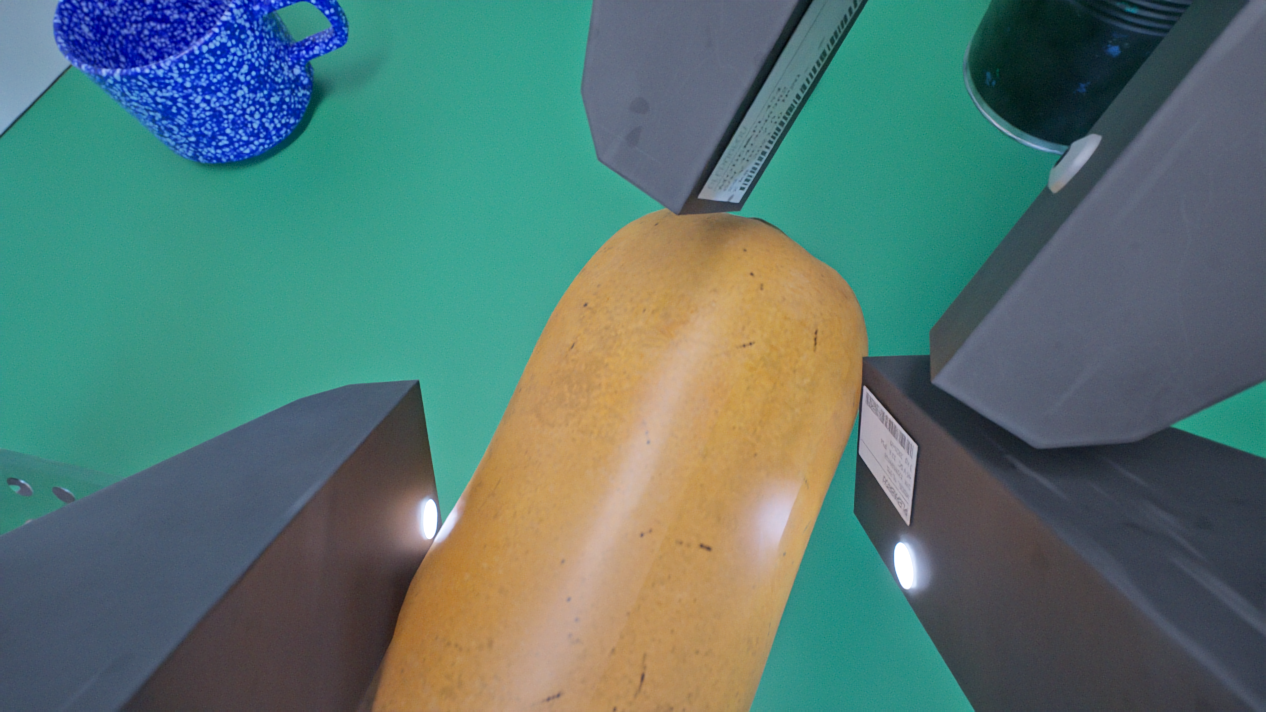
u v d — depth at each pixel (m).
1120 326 0.052
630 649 0.073
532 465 0.082
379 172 0.353
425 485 0.095
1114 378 0.053
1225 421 0.275
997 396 0.057
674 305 0.084
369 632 0.074
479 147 0.354
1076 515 0.053
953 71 0.347
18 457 0.214
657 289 0.086
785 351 0.084
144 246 0.348
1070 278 0.053
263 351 0.321
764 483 0.082
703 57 0.060
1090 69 0.280
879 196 0.324
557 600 0.074
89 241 0.351
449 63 0.376
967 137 0.332
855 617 0.259
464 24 0.385
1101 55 0.273
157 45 0.358
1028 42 0.292
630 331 0.084
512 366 0.308
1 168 0.374
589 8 0.382
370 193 0.348
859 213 0.322
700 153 0.062
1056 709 0.052
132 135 0.375
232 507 0.062
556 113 0.358
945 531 0.070
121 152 0.371
